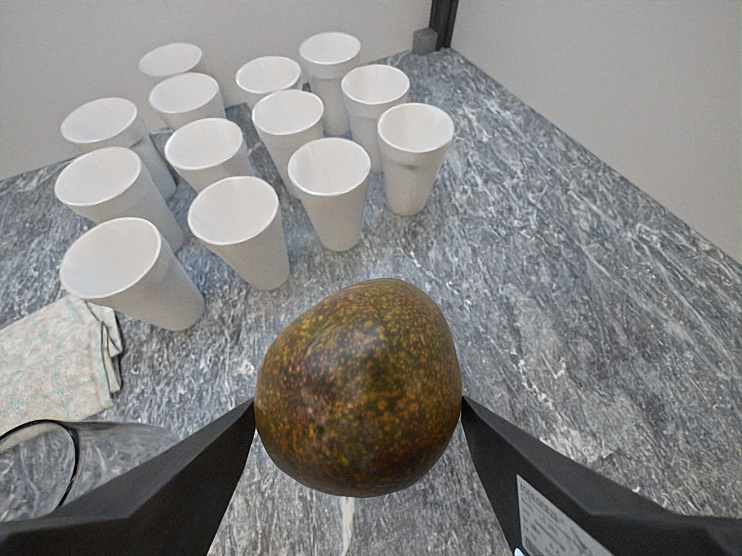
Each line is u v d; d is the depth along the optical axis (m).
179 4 0.490
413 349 0.097
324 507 0.313
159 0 0.477
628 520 0.053
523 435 0.089
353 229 0.418
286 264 0.416
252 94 0.437
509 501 0.086
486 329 0.397
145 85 0.548
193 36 0.528
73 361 0.360
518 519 0.082
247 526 0.308
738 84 0.365
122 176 0.413
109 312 0.413
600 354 0.378
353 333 0.096
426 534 0.301
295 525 0.307
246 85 0.478
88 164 0.386
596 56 0.478
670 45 0.401
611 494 0.066
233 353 0.392
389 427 0.086
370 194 0.514
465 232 0.471
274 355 0.104
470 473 0.323
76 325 0.391
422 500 0.314
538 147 0.556
